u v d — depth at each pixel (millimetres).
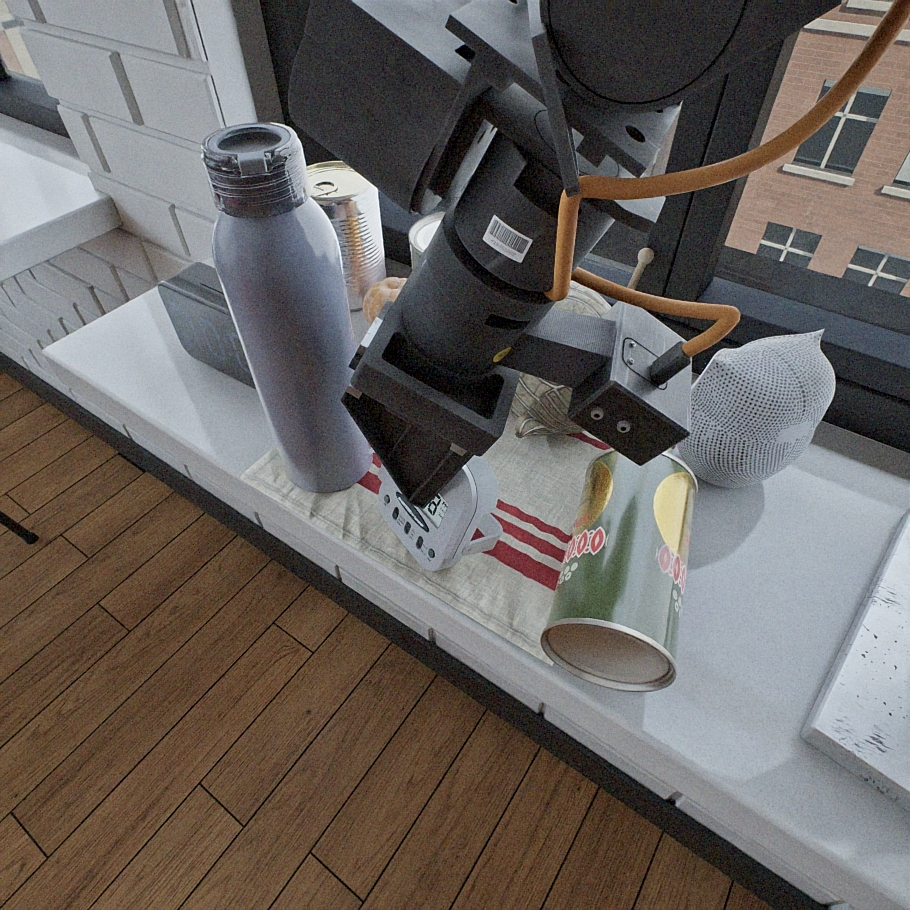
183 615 1231
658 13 163
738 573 375
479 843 958
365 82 205
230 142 287
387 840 962
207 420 473
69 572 1303
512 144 206
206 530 1373
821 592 365
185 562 1316
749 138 380
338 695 1117
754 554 384
